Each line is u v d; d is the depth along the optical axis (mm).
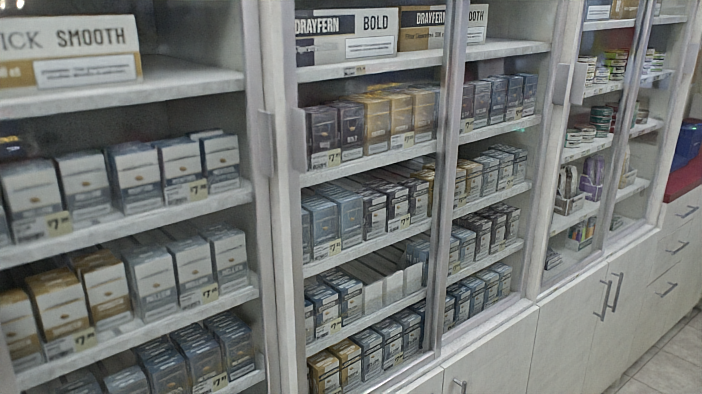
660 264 2151
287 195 837
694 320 2797
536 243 1473
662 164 1947
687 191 2088
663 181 1958
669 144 1912
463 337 1371
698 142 2355
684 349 2572
